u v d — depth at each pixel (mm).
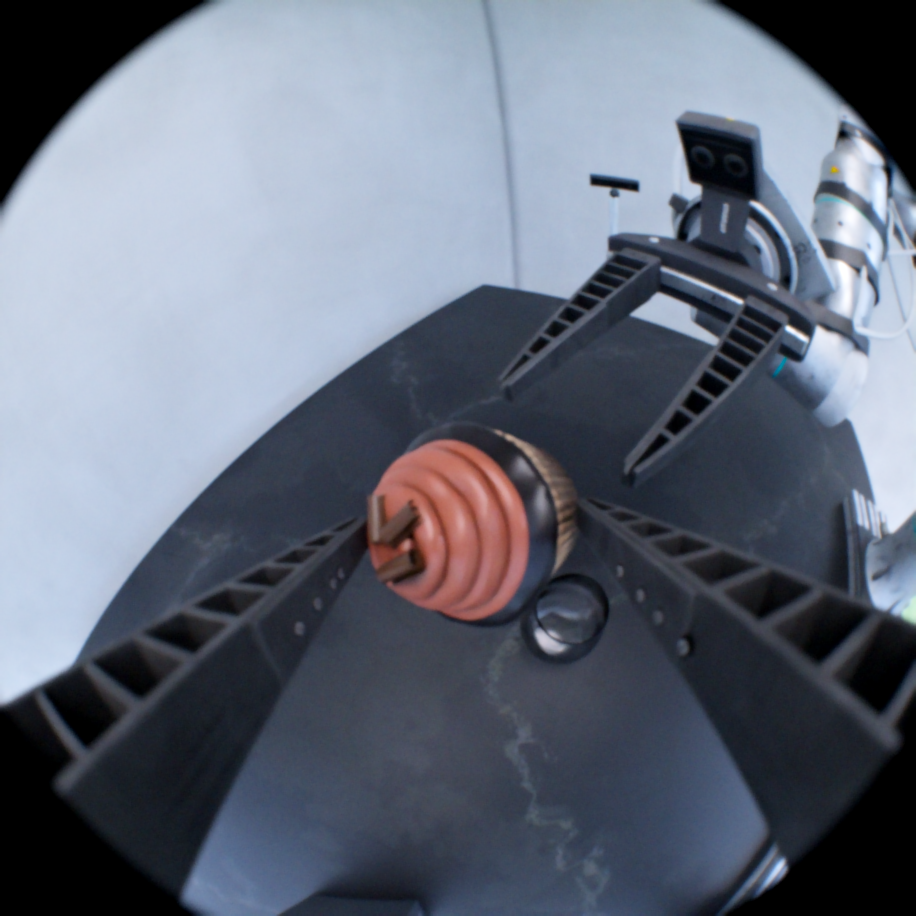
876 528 228
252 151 350
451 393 621
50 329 188
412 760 239
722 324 237
